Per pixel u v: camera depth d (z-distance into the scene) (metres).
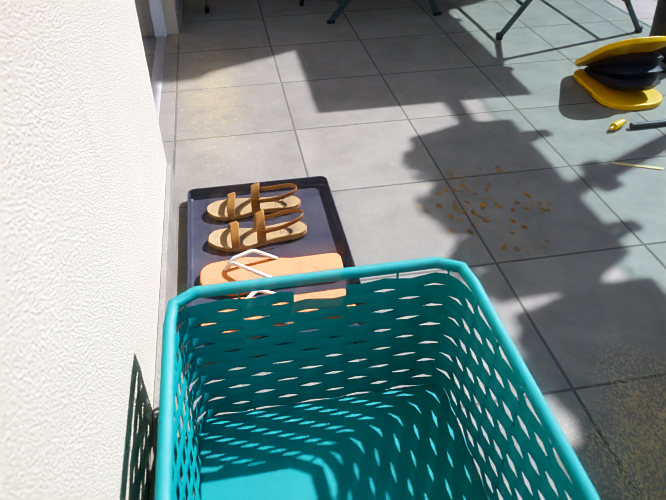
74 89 0.600
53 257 0.474
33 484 0.382
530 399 0.614
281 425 0.874
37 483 0.389
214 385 0.847
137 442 0.696
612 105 1.659
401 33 2.135
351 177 1.405
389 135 1.559
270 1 2.433
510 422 0.686
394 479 0.807
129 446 0.654
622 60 1.617
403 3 2.396
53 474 0.419
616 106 1.654
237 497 0.789
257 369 0.847
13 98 0.428
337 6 2.375
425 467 0.820
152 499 0.711
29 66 0.471
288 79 1.838
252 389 0.868
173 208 1.246
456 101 1.709
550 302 1.077
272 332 0.807
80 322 0.526
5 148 0.402
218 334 0.794
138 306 0.798
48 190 0.481
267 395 0.879
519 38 2.086
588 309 1.062
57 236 0.490
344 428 0.869
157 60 1.955
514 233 1.234
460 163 1.448
